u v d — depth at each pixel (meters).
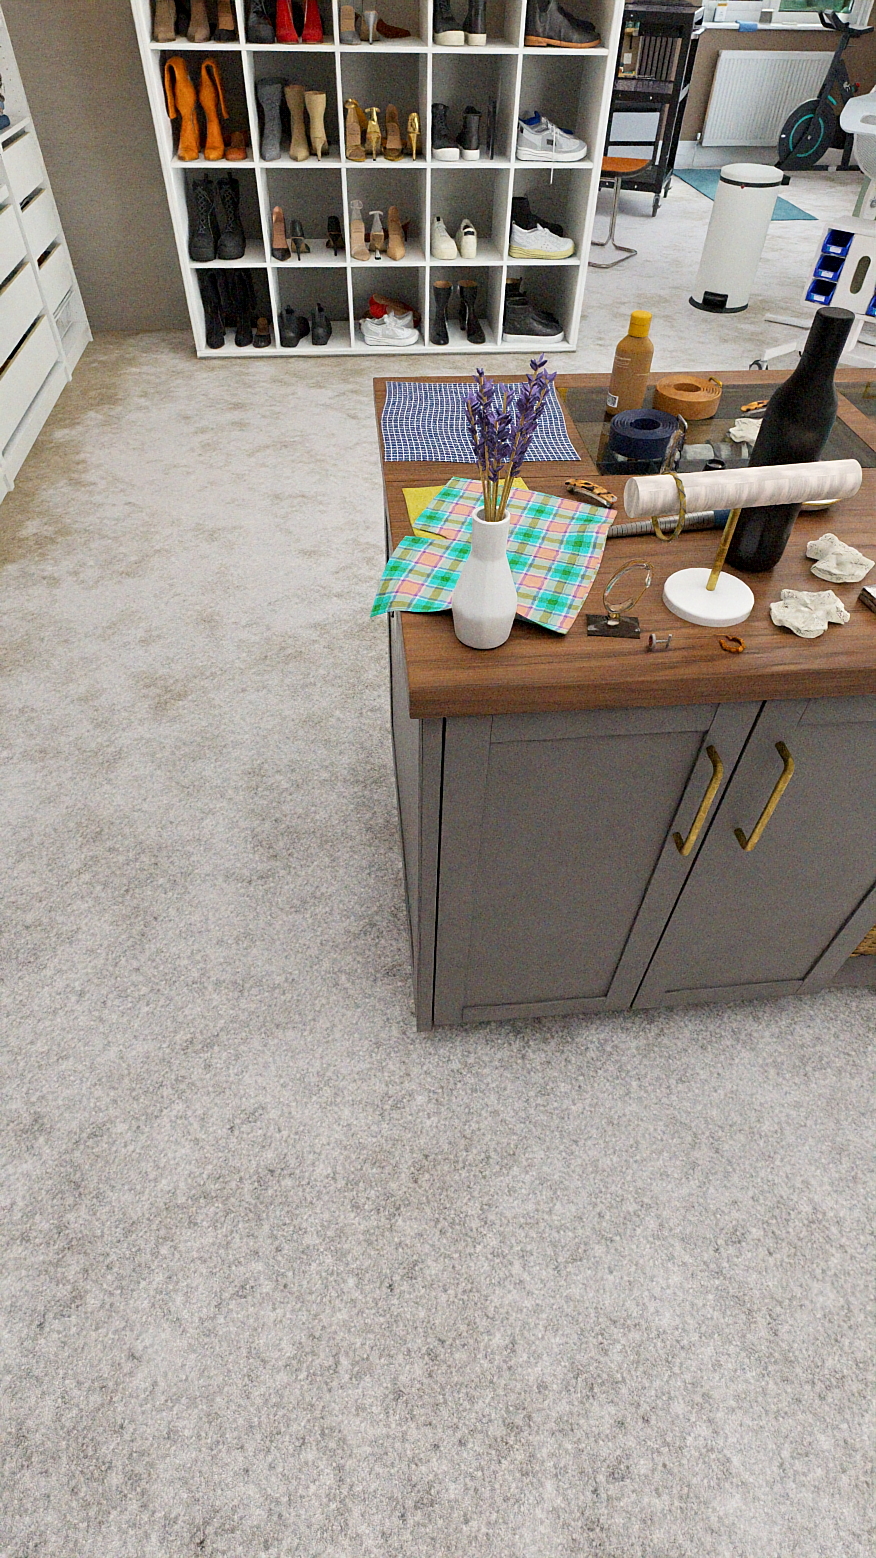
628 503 0.789
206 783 1.904
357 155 3.284
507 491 0.715
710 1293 1.212
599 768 0.927
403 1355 1.153
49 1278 1.210
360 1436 1.091
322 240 3.710
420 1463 1.073
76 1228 1.256
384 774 1.934
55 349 3.382
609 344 3.941
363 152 3.295
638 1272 1.229
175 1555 1.008
